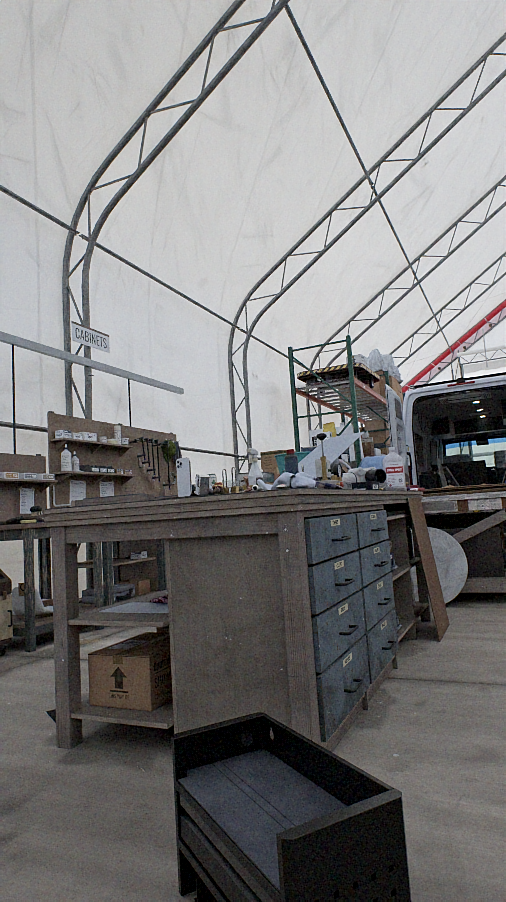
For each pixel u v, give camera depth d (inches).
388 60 277.69
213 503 77.40
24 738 90.70
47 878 54.29
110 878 53.64
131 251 270.61
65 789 72.29
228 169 273.49
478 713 88.38
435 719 87.13
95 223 246.35
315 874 35.22
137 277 279.74
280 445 435.59
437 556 181.52
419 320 595.08
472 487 204.21
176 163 252.87
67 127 210.77
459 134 363.90
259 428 403.12
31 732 93.14
